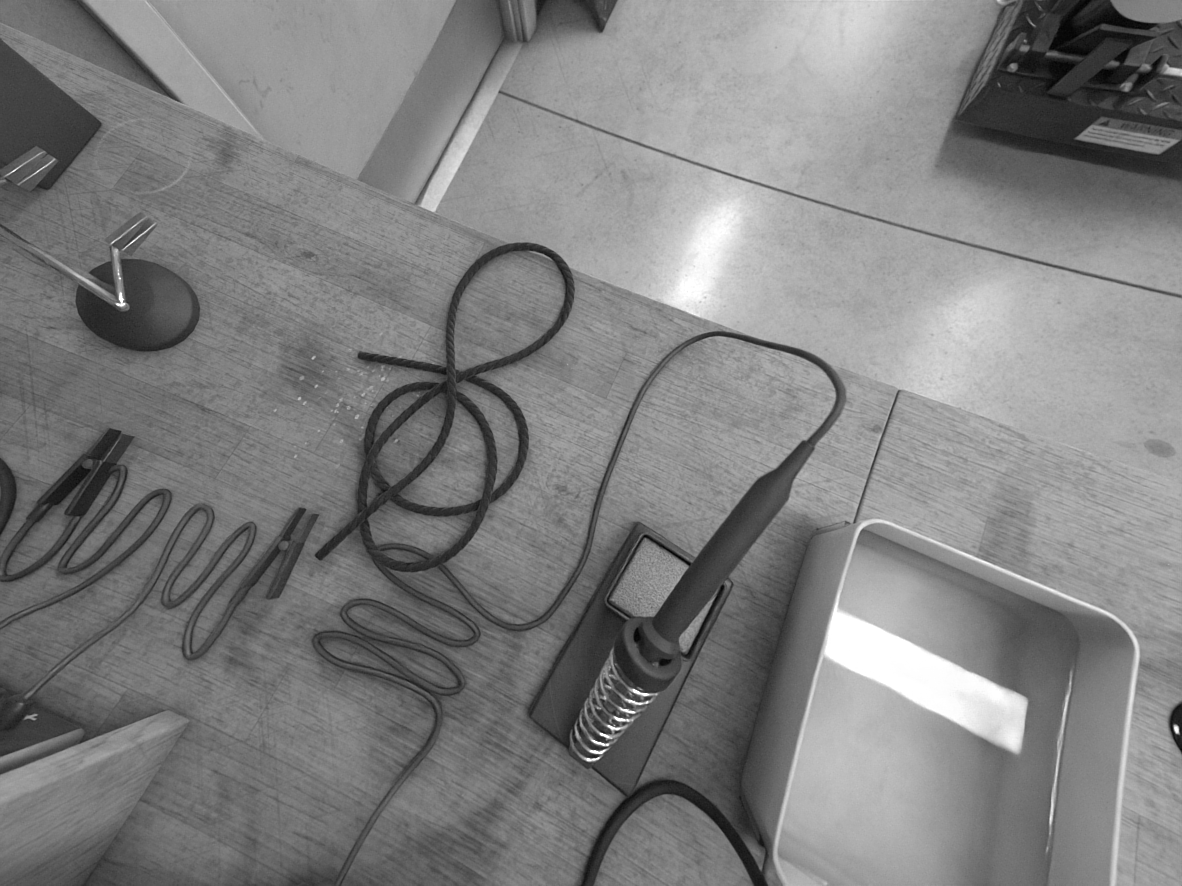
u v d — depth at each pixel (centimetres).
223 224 50.4
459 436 44.6
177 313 46.9
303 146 112.6
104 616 42.2
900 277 143.7
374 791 38.6
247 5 94.3
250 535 42.8
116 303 39.4
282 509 43.6
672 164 155.4
